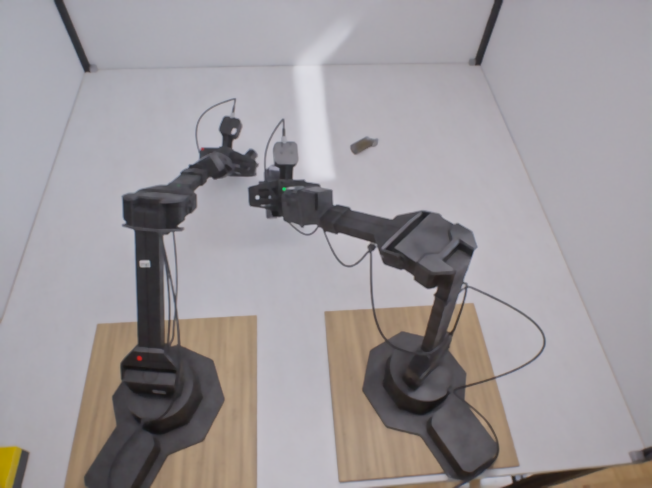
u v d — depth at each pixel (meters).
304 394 0.960
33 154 1.189
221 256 1.141
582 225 1.096
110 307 1.053
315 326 1.046
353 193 1.270
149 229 0.742
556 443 0.922
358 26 1.486
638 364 0.933
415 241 0.642
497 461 0.891
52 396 0.937
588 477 1.595
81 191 1.239
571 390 0.984
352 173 1.311
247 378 0.965
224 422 0.914
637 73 0.902
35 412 0.919
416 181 1.303
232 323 1.033
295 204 0.842
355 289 1.103
